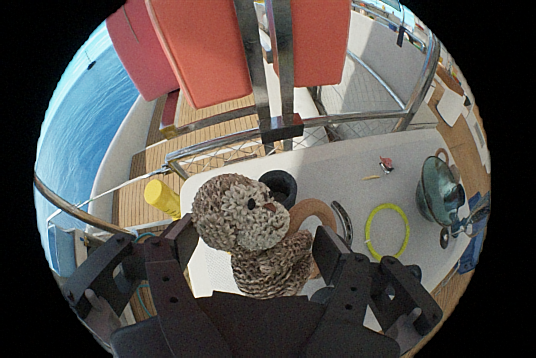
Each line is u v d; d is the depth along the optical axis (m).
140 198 1.371
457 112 0.845
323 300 0.200
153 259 0.056
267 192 0.103
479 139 0.827
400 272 0.056
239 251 0.100
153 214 1.298
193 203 0.094
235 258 0.106
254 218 0.086
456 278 0.514
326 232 0.102
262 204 0.093
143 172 1.787
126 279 0.058
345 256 0.080
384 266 0.064
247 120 1.895
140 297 0.798
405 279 0.050
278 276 0.100
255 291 0.097
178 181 1.393
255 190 0.093
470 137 1.025
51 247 0.335
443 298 0.498
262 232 0.084
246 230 0.084
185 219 0.097
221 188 0.089
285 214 0.095
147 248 0.061
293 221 0.126
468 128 1.096
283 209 0.096
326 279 0.086
